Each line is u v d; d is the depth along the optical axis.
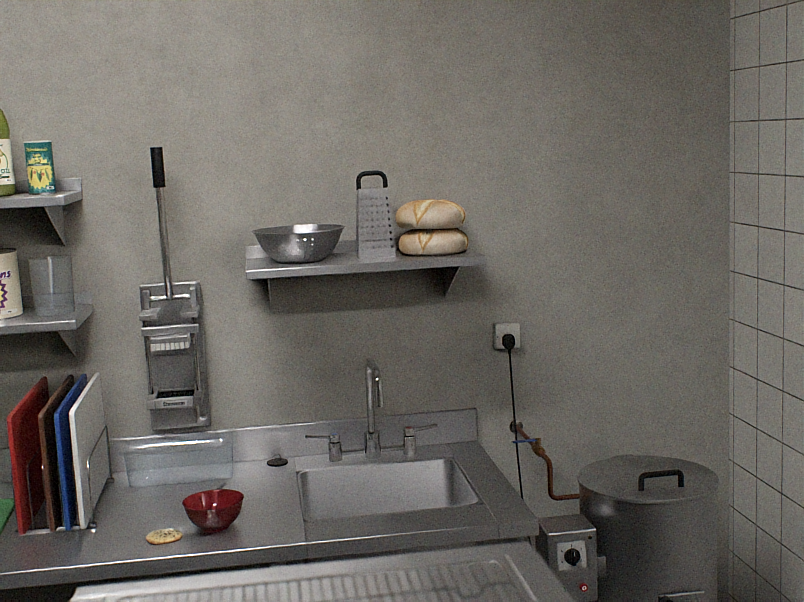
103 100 2.883
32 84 2.850
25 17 2.822
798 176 2.781
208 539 2.476
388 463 2.991
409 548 2.614
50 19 2.832
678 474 2.749
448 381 3.147
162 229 2.868
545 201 3.108
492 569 1.294
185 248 2.975
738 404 3.226
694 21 3.093
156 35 2.878
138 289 2.973
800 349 2.832
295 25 2.928
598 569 2.763
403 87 2.997
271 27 2.920
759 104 2.965
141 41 2.875
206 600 1.244
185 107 2.918
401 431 3.126
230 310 3.020
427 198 3.055
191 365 2.954
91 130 2.890
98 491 2.770
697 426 3.288
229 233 2.987
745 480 3.214
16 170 2.877
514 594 1.221
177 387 2.958
